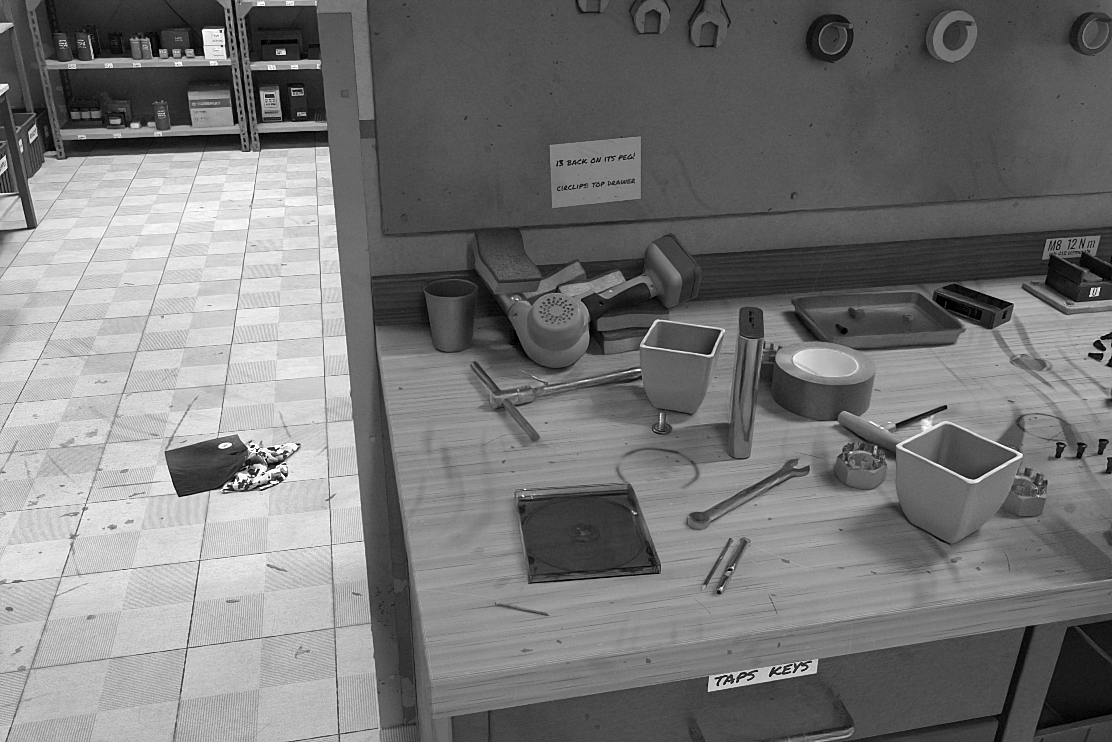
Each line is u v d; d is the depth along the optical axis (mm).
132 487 2673
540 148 1388
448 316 1335
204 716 1968
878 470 1076
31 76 5704
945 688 1026
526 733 923
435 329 1355
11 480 2694
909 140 1508
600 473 1103
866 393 1218
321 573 2364
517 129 1370
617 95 1380
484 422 1199
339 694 2024
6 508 2579
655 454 1140
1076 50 1465
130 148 5725
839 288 1584
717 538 1000
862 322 1471
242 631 2184
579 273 1410
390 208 1379
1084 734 1480
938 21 1398
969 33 1412
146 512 2572
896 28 1426
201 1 5726
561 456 1133
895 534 1011
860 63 1437
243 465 2735
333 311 3723
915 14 1423
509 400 1219
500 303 1356
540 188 1414
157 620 2211
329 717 1970
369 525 1619
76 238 4383
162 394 3133
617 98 1381
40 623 2197
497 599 913
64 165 5396
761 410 1235
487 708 850
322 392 3161
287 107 6083
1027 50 1486
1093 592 956
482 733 917
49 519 2539
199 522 2537
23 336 3492
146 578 2339
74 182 5122
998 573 958
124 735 1922
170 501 2617
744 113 1432
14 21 5125
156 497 2633
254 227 4547
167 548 2441
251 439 2901
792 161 1481
